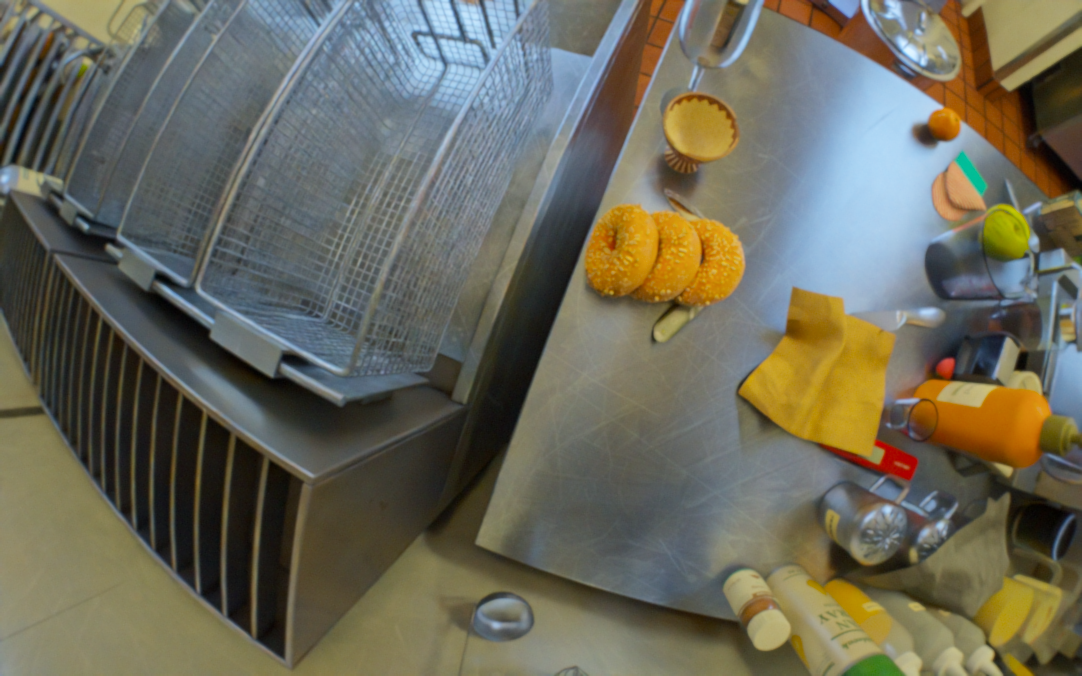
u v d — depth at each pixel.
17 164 0.430
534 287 0.545
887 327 0.416
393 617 0.334
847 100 0.433
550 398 0.421
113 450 0.173
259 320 0.253
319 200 0.350
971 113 1.370
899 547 0.358
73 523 0.156
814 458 0.418
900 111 0.434
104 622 0.114
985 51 1.268
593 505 0.417
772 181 0.429
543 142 0.431
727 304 0.424
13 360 0.203
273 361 0.212
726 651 0.452
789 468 0.418
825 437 0.403
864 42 0.992
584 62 0.435
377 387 0.269
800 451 0.419
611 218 0.383
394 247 0.229
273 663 0.203
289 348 0.222
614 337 0.423
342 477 0.191
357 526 0.224
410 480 0.307
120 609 0.136
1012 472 0.376
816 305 0.376
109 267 0.232
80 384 0.164
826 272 0.425
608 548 0.415
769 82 0.434
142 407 0.169
